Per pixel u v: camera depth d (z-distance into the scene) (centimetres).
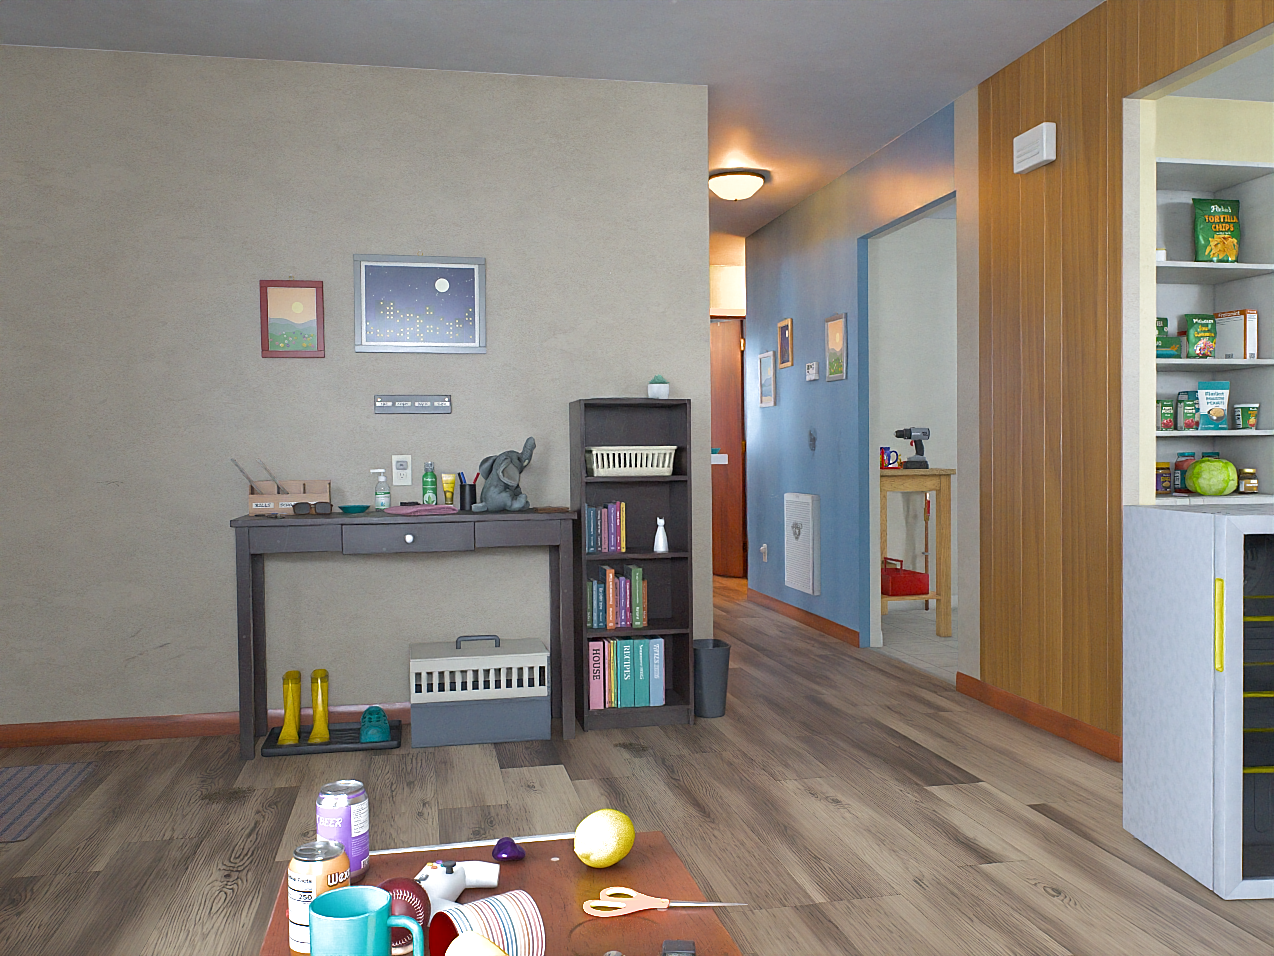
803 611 626.5
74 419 379.8
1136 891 244.5
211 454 389.3
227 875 260.0
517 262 409.7
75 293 378.9
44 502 378.5
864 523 548.1
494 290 408.2
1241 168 408.0
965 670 443.0
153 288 384.0
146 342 384.0
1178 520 252.3
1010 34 374.4
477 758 357.6
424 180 402.0
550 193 411.6
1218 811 237.6
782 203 626.2
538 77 409.6
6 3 339.4
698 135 422.7
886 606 657.1
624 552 398.6
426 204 402.4
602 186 415.6
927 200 468.7
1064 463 372.1
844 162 538.5
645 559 421.2
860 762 347.9
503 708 376.3
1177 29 313.8
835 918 232.2
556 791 321.7
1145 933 223.4
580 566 391.9
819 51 388.2
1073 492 367.3
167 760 359.4
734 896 244.3
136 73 381.1
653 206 419.8
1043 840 276.9
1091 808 301.0
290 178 392.4
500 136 407.3
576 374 415.3
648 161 419.0
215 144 387.0
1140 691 270.8
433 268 402.4
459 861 147.8
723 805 307.2
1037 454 388.2
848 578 561.8
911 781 327.4
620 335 418.4
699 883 251.9
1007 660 410.4
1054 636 379.7
